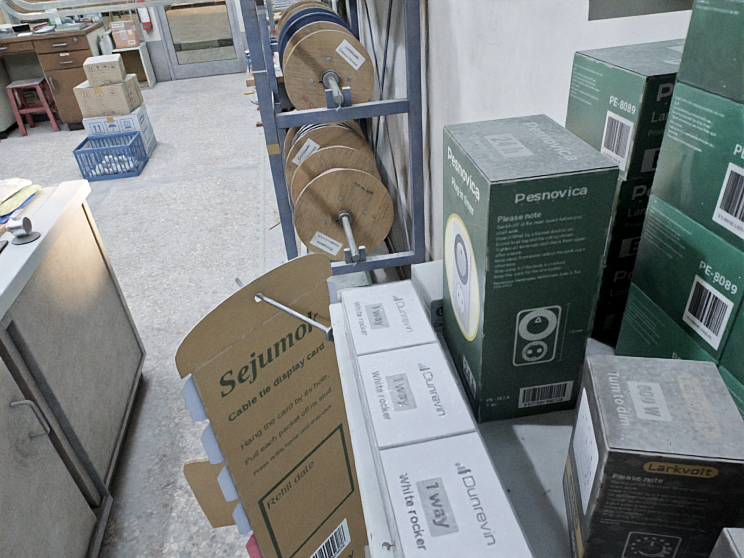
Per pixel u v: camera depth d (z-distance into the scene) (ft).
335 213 6.420
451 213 1.014
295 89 5.422
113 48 20.288
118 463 5.770
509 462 0.953
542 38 2.636
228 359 1.530
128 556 4.887
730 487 0.617
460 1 3.721
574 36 2.346
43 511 4.016
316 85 5.435
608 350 1.176
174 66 21.938
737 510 0.635
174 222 10.742
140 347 6.732
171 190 12.167
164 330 7.734
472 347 0.988
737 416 0.645
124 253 9.796
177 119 17.133
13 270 4.087
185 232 10.330
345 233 6.111
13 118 17.224
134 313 8.152
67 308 5.002
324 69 5.367
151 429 6.158
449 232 1.052
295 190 7.038
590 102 1.074
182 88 20.813
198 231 10.325
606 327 1.206
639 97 0.926
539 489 0.904
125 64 21.441
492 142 0.897
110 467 5.340
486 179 0.778
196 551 4.879
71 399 4.813
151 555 4.879
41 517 3.978
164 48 21.498
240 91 19.693
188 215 10.972
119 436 5.673
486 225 0.802
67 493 4.395
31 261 4.287
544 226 0.811
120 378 5.995
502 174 0.780
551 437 0.992
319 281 1.731
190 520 5.147
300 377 1.803
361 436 1.027
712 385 0.689
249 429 1.686
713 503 0.636
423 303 1.290
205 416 1.538
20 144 16.093
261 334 1.601
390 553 0.831
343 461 2.175
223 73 22.389
